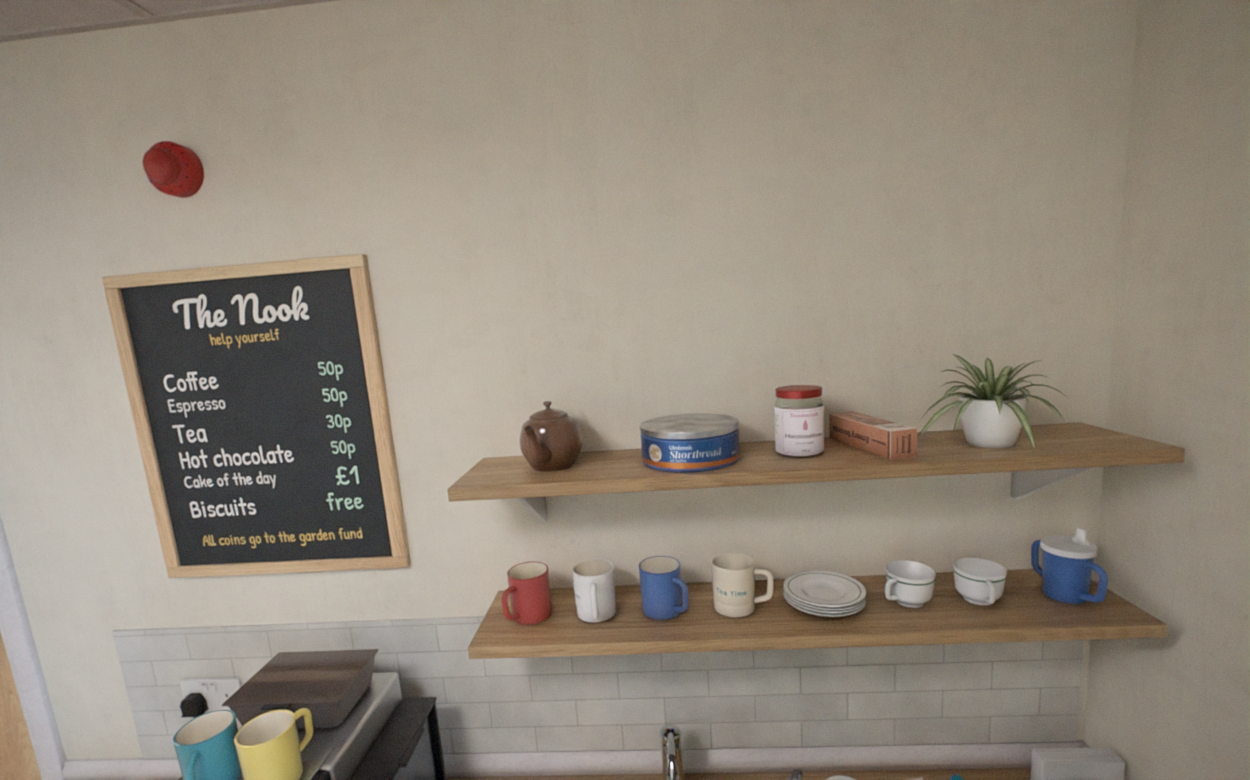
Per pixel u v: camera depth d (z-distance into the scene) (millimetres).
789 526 1179
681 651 1004
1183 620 965
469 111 1078
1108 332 1073
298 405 1190
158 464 1233
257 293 1153
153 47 1094
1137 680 1068
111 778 1385
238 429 1208
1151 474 1010
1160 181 957
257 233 1144
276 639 1296
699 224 1087
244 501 1236
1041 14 989
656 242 1097
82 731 1383
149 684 1339
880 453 968
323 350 1165
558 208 1098
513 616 1075
